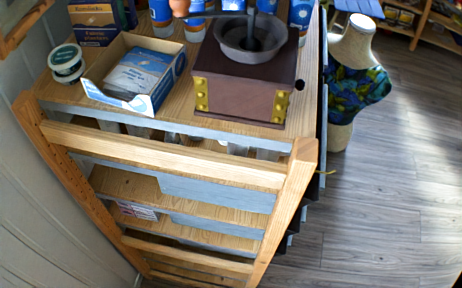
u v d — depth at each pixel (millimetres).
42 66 586
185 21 561
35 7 457
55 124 535
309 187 686
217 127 478
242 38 446
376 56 2488
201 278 1388
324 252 1567
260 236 851
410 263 1500
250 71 418
